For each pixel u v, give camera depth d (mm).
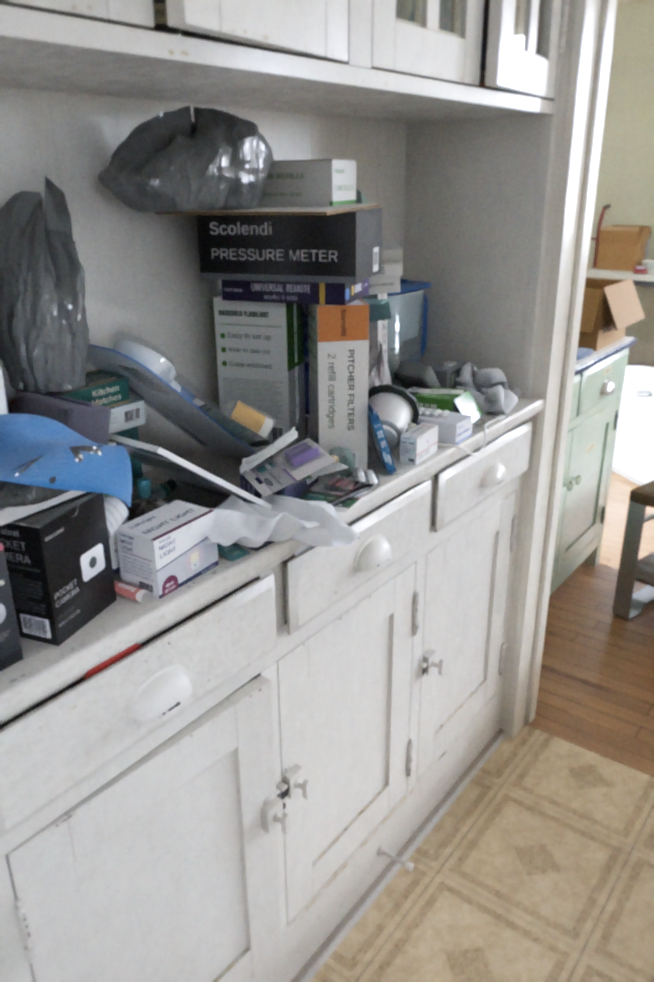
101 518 830
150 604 867
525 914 1515
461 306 1681
